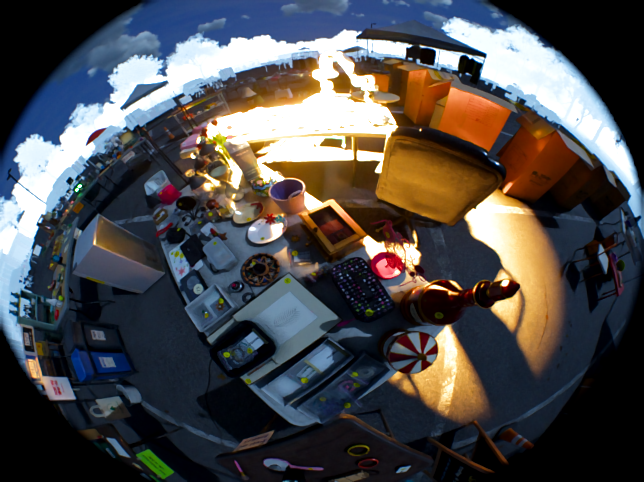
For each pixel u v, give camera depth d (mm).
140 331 1241
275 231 749
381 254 648
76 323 725
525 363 675
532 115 719
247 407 888
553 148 685
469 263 1266
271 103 3561
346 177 1864
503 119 865
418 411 740
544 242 1180
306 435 339
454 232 1421
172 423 700
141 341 1184
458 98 995
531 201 1418
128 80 9857
